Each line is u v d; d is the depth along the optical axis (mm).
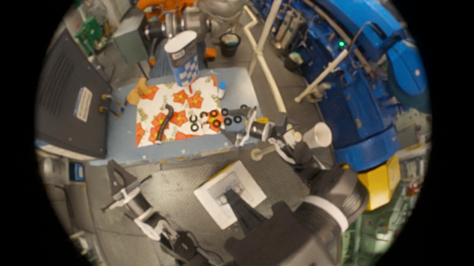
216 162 1294
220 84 478
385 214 591
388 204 660
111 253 637
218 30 891
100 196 904
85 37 914
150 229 203
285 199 1245
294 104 1681
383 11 296
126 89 516
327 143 1287
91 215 762
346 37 845
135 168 1128
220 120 531
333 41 1099
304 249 91
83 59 246
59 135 155
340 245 990
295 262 83
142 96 516
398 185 743
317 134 1503
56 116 146
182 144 477
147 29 702
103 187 956
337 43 988
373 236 604
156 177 1143
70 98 206
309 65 1600
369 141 961
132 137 451
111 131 439
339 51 1000
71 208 648
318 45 1419
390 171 768
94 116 336
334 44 1098
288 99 1693
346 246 921
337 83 1336
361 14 476
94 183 934
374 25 418
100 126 369
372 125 856
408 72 285
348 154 1193
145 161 478
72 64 194
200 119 520
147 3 575
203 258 235
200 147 484
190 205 1106
